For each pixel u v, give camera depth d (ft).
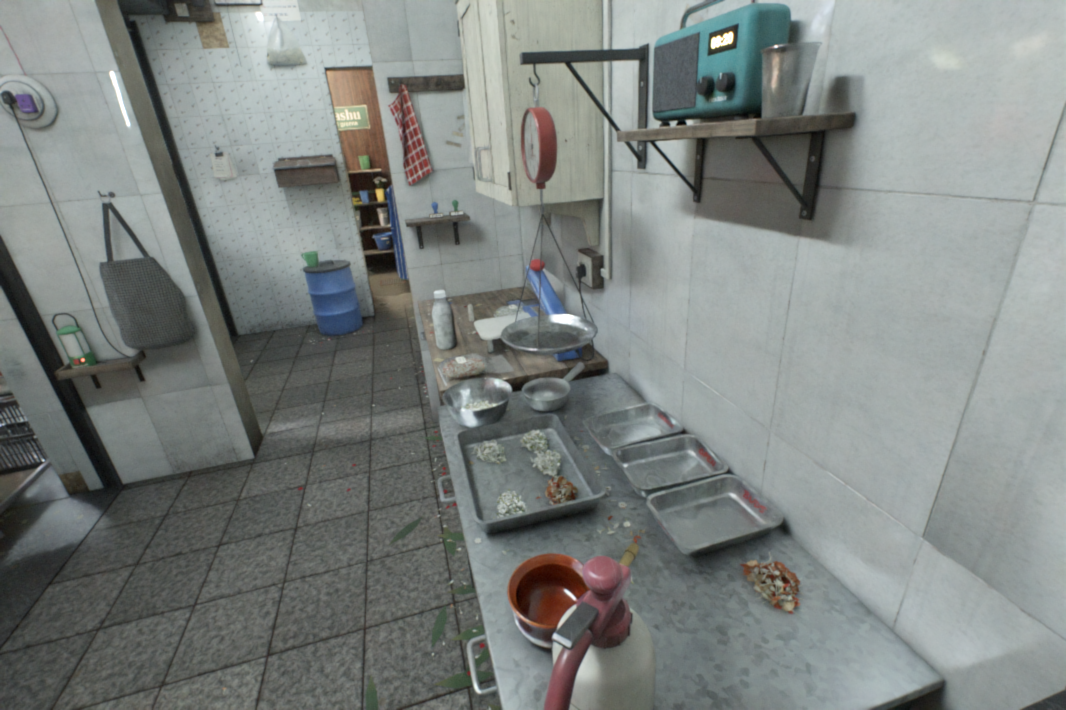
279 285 14.550
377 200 21.253
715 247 3.332
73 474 7.862
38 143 6.261
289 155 13.405
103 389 7.520
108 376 7.472
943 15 1.809
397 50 6.930
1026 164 1.648
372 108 19.937
